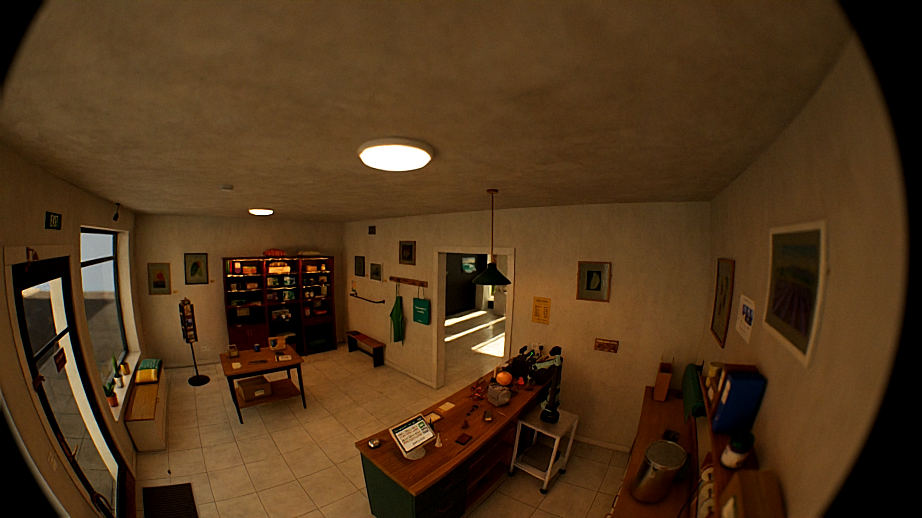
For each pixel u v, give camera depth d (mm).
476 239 3532
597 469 1953
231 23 321
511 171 1543
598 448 2279
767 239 655
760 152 621
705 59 337
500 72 590
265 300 4319
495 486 1961
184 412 2194
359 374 4356
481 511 1654
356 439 2634
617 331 2348
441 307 4020
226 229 4059
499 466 2140
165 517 678
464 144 1132
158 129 633
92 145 500
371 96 716
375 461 1371
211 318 3803
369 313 5182
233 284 3914
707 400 795
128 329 2291
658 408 1646
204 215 3640
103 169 778
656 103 590
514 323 3150
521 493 1830
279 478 1764
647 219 2177
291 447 2273
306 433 2583
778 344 461
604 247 2474
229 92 564
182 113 592
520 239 3117
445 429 1761
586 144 1013
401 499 1242
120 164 808
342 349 5423
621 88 567
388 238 4759
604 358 2414
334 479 1937
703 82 416
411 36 463
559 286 2795
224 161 1154
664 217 2061
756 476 213
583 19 362
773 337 512
